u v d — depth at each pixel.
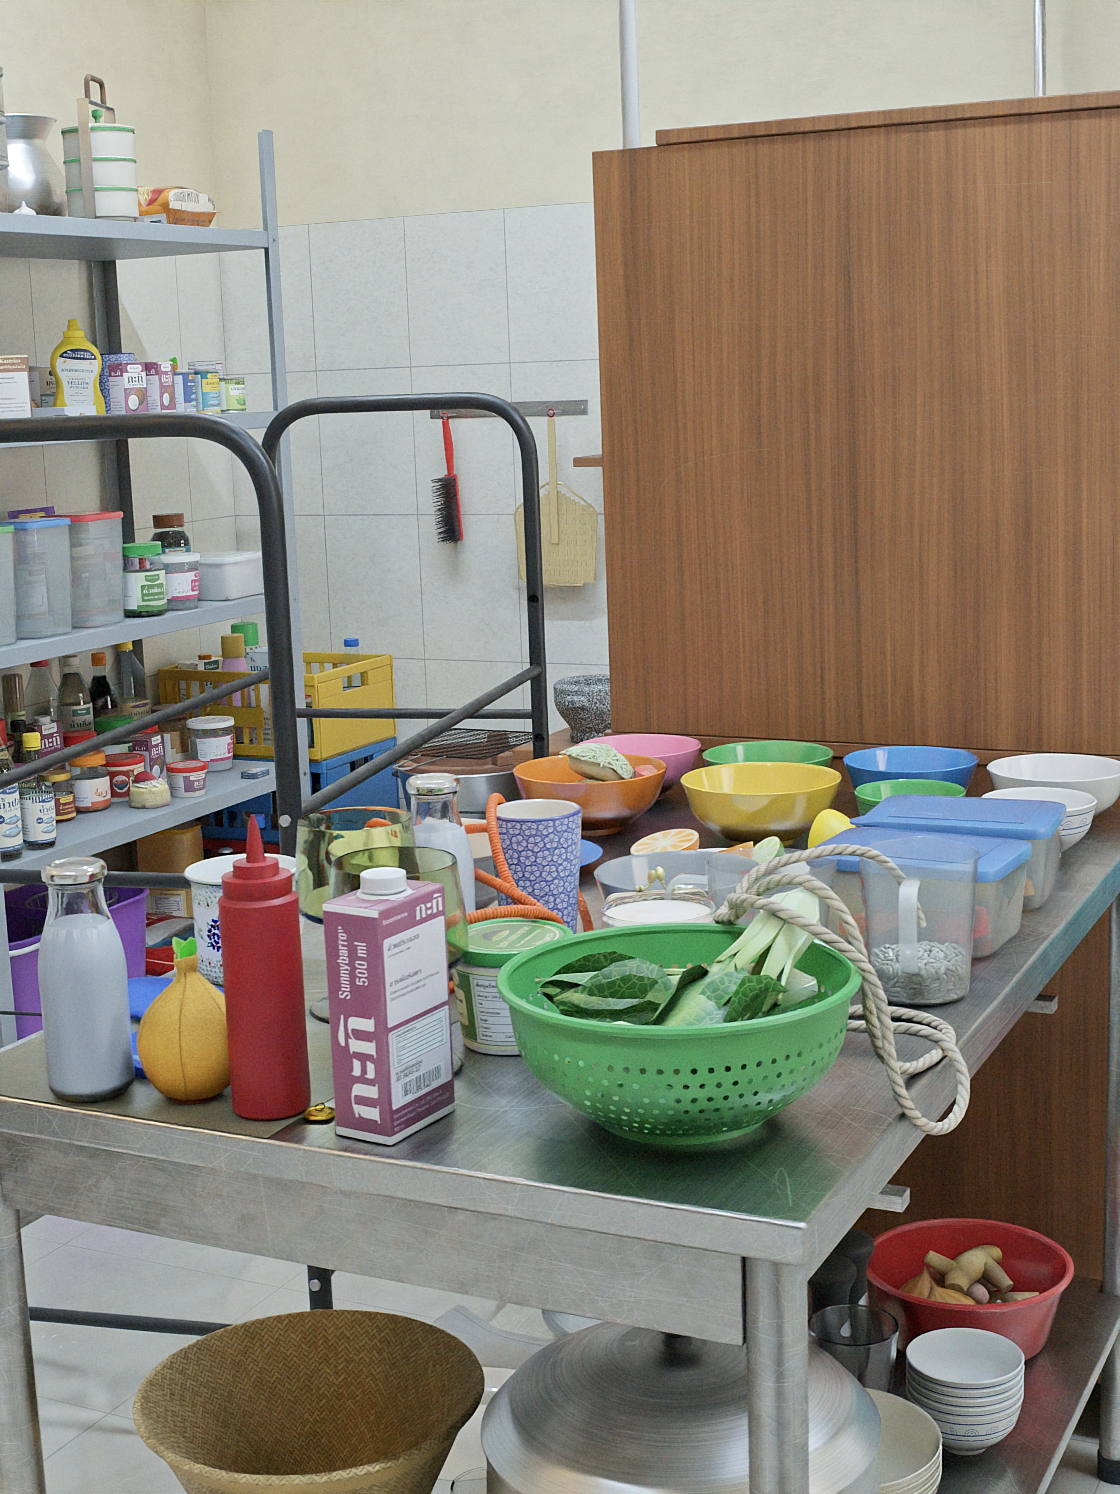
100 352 4.335
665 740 2.474
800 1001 1.379
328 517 4.721
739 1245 1.222
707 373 2.431
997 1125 2.441
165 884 2.455
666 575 2.500
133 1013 1.629
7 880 2.507
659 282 2.438
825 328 2.358
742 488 2.437
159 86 4.498
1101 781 2.129
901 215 2.296
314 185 4.585
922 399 2.322
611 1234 1.262
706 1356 1.529
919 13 3.929
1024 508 2.293
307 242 4.619
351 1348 1.807
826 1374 1.552
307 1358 1.806
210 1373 1.765
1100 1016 2.362
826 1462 1.463
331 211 4.577
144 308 4.491
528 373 4.432
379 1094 1.345
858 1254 2.114
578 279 4.342
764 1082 1.281
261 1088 1.393
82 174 3.691
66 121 4.226
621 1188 1.265
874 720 2.415
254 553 4.151
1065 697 2.309
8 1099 1.467
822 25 4.016
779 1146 1.323
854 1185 1.283
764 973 1.325
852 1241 2.123
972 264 2.270
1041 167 2.218
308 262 4.626
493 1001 1.508
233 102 4.640
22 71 4.097
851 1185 1.277
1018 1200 2.446
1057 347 2.245
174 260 4.579
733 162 2.371
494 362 4.464
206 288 4.692
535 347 4.414
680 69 4.161
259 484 2.329
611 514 2.519
